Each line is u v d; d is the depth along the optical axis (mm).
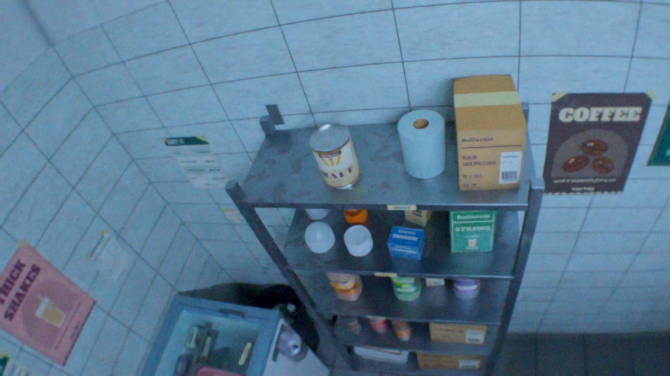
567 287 1630
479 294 1442
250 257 2041
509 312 1254
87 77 1263
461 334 1602
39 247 1153
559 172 1137
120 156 1527
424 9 862
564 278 1579
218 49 1075
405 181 982
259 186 1107
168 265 1808
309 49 1019
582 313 1793
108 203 1467
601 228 1282
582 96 918
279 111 1205
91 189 1384
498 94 827
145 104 1314
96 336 1367
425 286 1528
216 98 1226
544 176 1165
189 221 1897
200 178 1587
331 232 1318
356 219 1343
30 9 1051
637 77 824
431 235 1257
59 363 1181
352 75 1055
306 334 2181
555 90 931
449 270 1157
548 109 981
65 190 1267
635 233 1255
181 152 1481
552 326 1966
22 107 1079
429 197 929
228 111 1260
